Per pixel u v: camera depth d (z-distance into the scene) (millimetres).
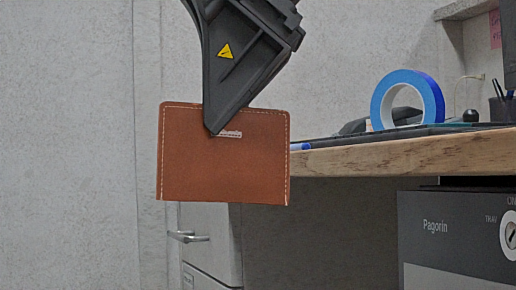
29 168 1548
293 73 1677
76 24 1578
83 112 1576
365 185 1229
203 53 609
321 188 1213
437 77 1753
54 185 1558
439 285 551
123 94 1596
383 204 1234
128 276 1585
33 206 1547
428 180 1253
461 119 1516
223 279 1222
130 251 1588
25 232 1541
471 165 482
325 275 1209
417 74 1205
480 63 1675
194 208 1436
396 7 1737
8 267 1530
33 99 1554
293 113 1674
